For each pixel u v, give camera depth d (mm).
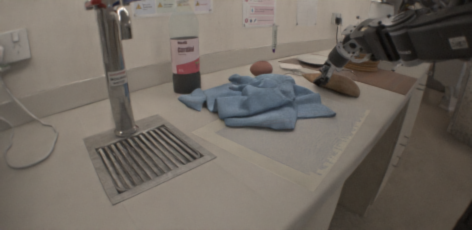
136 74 674
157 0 657
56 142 412
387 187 1522
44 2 447
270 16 1012
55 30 491
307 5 1175
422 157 1826
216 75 835
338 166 364
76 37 536
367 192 1247
